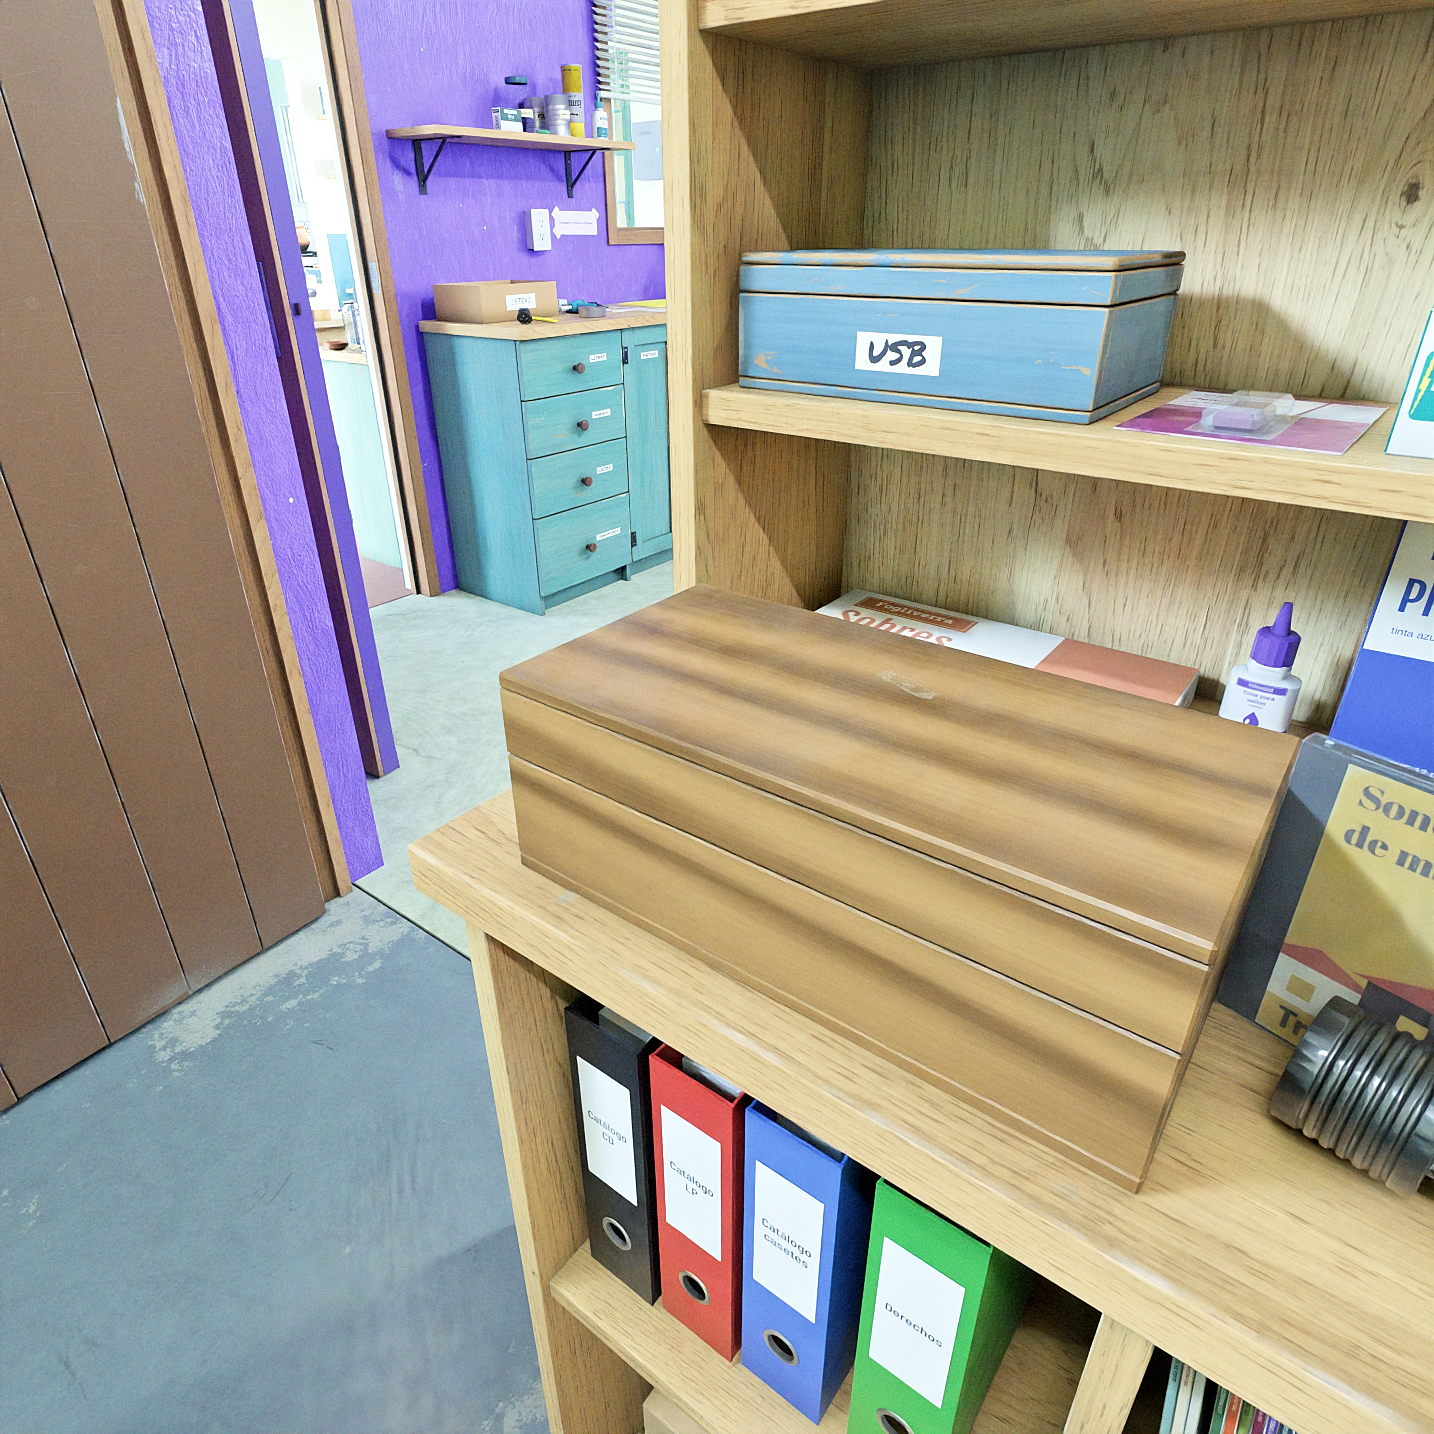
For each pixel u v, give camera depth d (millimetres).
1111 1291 295
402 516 3028
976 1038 323
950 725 370
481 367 2705
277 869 1554
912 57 526
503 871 463
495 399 2720
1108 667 577
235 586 1364
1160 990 272
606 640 449
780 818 341
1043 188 538
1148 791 327
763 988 385
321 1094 1334
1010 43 487
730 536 589
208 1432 960
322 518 1818
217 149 1239
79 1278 1102
